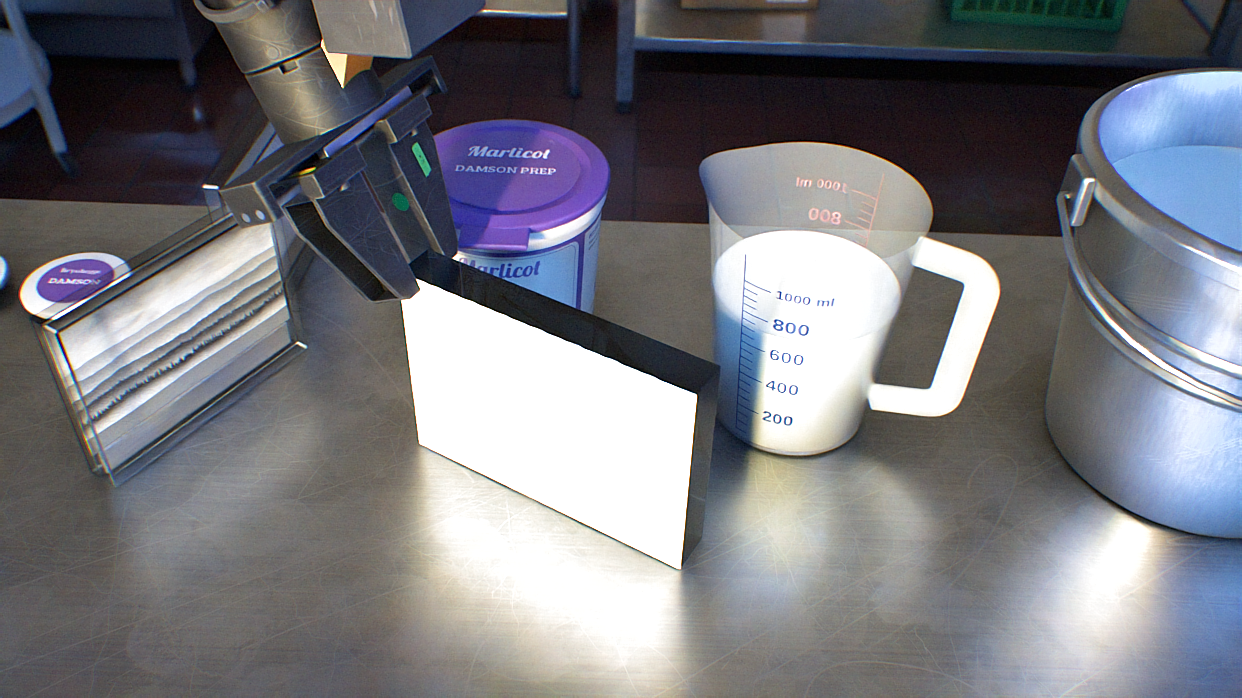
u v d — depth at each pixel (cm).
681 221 240.1
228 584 59.5
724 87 286.6
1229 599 60.5
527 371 58.3
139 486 64.6
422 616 58.3
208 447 67.1
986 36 266.9
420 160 59.9
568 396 57.7
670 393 53.5
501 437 62.8
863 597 60.0
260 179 50.9
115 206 86.1
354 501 64.1
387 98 58.1
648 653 57.0
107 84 279.4
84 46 267.0
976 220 243.3
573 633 57.8
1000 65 300.1
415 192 59.4
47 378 71.3
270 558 60.9
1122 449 62.7
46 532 61.9
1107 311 55.2
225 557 60.9
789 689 55.6
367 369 72.7
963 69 297.8
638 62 296.0
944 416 70.8
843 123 274.1
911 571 61.4
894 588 60.5
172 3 256.7
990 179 256.2
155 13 257.9
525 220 65.8
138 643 56.6
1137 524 64.4
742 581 60.6
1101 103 61.5
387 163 58.8
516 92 281.7
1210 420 57.7
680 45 262.6
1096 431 63.9
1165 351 57.0
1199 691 56.1
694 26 266.9
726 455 67.7
